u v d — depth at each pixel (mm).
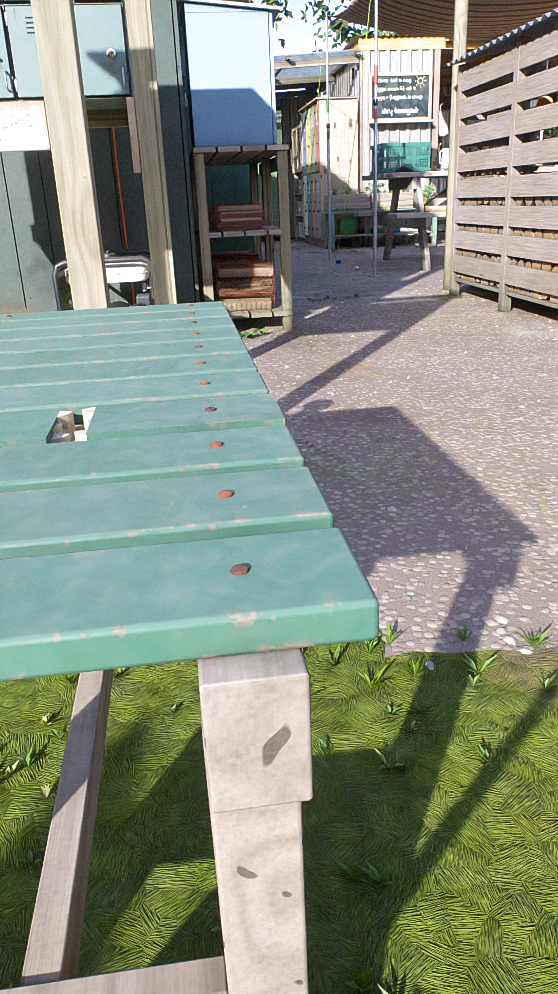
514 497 1470
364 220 8768
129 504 369
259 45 3012
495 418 1983
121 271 2656
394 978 577
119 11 2003
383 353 2853
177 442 461
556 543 1273
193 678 954
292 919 374
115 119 2349
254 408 529
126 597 281
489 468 1629
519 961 585
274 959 384
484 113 4048
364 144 8455
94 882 671
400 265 6331
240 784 275
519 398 2162
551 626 1033
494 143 4113
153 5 2884
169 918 634
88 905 649
